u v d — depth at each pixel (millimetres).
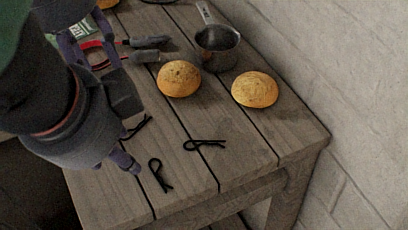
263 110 689
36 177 1555
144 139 651
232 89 695
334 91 616
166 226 660
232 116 681
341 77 588
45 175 1562
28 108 261
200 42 771
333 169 691
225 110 690
